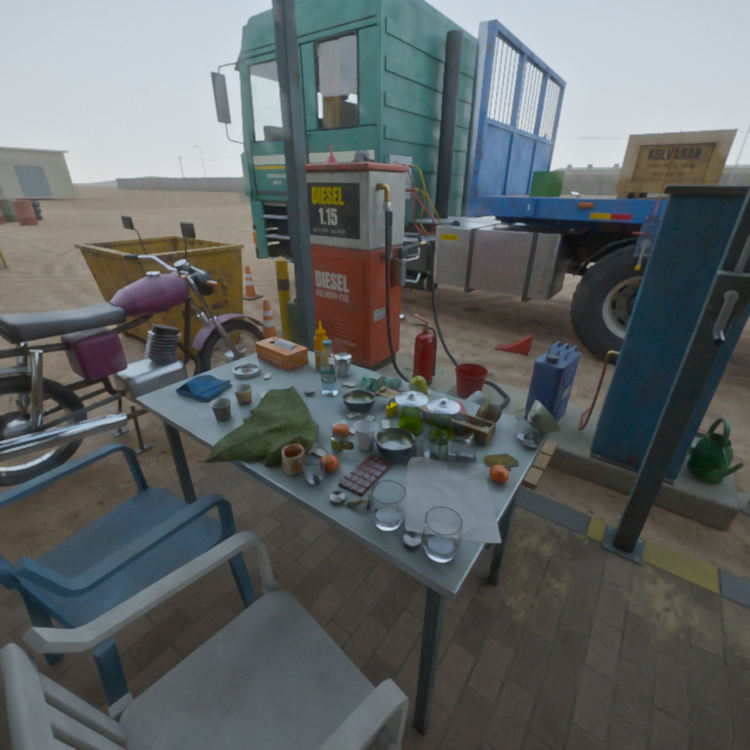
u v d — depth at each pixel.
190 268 2.077
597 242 3.934
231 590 1.553
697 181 2.901
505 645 1.377
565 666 1.318
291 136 2.010
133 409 2.311
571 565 1.673
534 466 1.583
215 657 0.940
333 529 1.835
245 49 4.732
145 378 2.292
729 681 1.283
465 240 3.996
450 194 5.725
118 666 1.003
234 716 0.836
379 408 1.386
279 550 1.726
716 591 1.567
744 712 1.207
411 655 1.344
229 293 3.740
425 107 4.668
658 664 1.327
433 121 4.906
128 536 1.261
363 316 2.792
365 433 1.120
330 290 2.893
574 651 1.361
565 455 2.179
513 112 3.981
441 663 1.322
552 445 1.706
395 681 1.273
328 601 1.516
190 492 1.645
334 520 0.924
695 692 1.254
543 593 1.556
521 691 1.251
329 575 1.618
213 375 1.613
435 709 1.205
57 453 2.113
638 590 1.572
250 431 1.231
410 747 1.123
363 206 2.461
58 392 2.028
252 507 1.956
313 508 0.962
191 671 0.912
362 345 2.899
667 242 1.628
